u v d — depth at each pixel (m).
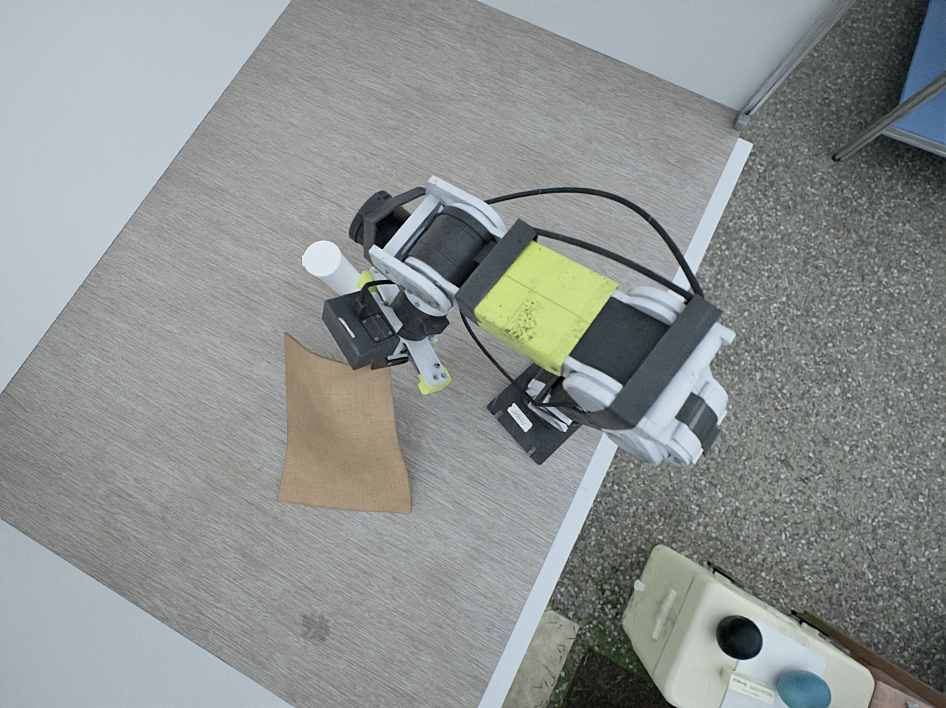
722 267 1.599
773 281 1.586
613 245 0.647
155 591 0.557
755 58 0.605
